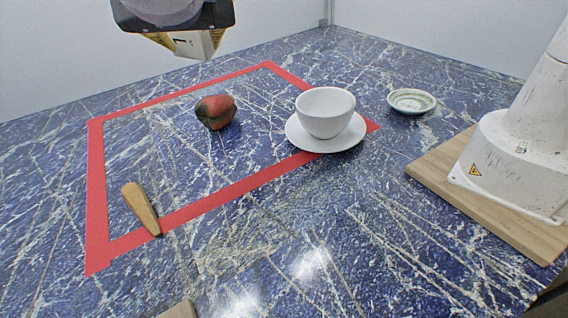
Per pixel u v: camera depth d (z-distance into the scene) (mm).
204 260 333
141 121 614
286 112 577
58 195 453
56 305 310
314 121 422
